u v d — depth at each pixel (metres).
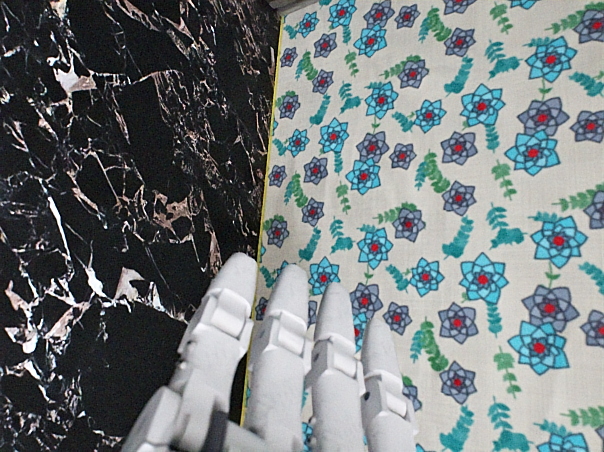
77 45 0.383
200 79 0.498
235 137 0.540
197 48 0.497
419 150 0.465
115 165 0.407
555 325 0.362
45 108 0.358
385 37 0.521
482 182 0.421
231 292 0.127
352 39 0.549
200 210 0.487
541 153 0.397
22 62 0.346
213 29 0.520
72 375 0.364
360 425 0.118
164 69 0.458
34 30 0.355
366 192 0.491
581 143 0.380
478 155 0.428
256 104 0.576
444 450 0.389
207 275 0.490
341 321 0.152
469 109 0.444
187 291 0.466
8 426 0.324
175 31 0.473
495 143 0.422
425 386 0.410
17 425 0.329
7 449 0.323
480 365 0.387
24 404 0.334
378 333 0.163
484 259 0.405
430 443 0.397
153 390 0.426
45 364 0.347
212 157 0.507
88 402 0.374
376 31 0.531
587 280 0.356
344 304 0.163
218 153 0.515
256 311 0.542
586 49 0.394
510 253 0.393
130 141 0.421
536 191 0.392
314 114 0.558
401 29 0.511
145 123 0.436
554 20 0.415
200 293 0.481
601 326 0.345
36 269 0.346
